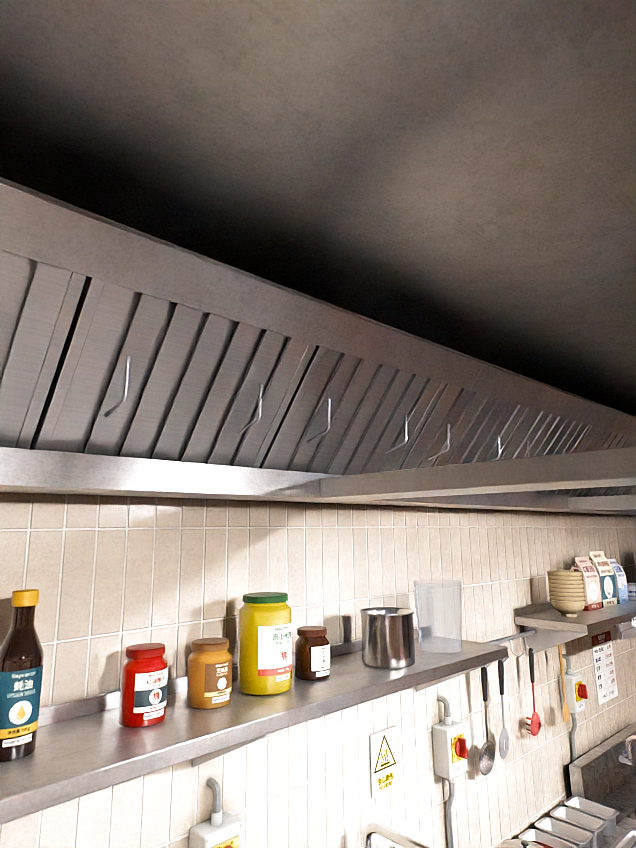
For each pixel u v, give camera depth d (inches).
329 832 59.89
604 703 109.71
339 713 63.09
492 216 42.88
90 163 37.52
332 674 55.50
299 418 52.53
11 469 37.44
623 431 97.10
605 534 122.39
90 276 35.36
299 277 54.21
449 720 73.75
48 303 35.22
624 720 114.72
